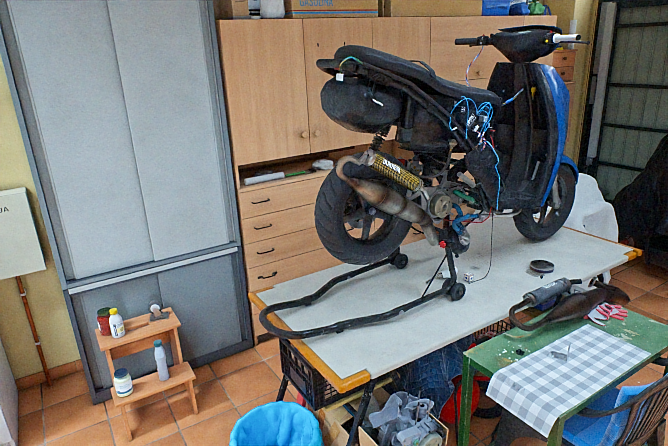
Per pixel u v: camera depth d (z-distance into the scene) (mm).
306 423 2138
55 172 2311
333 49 2875
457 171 2119
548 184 2298
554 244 2652
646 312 3352
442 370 2254
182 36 2428
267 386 2798
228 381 2855
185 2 2392
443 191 2127
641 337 1910
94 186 2420
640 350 1831
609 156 4394
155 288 2732
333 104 1786
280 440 2208
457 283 2112
